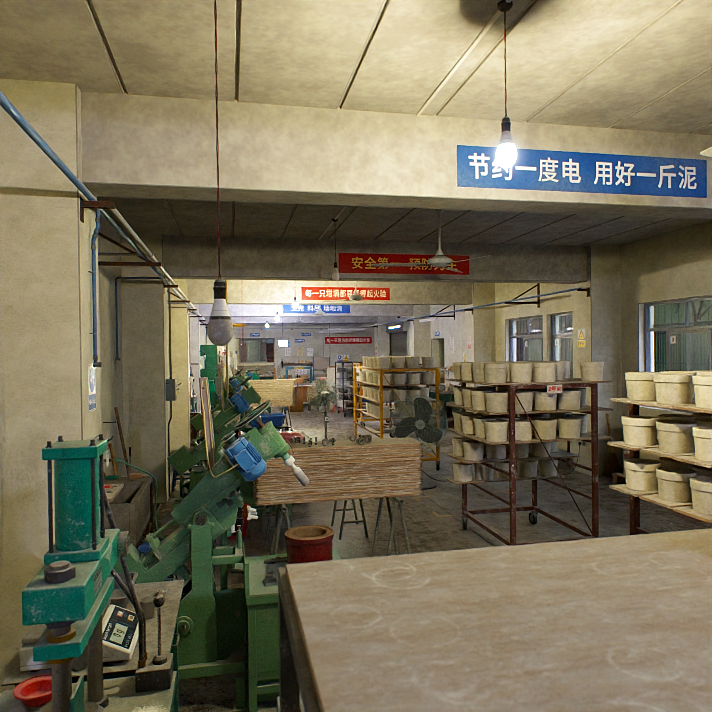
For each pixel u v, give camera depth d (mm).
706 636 710
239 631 3295
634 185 4030
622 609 786
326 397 11711
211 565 3121
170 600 2541
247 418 3252
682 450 3034
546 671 638
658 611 779
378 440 4670
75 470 1510
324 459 4369
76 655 1370
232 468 3022
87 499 1527
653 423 3267
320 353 22817
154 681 1807
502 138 2527
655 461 3351
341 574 921
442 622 755
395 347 20318
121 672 2011
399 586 872
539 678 624
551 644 696
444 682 619
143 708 1720
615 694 594
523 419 5282
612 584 869
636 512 3507
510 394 5008
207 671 3087
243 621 3299
